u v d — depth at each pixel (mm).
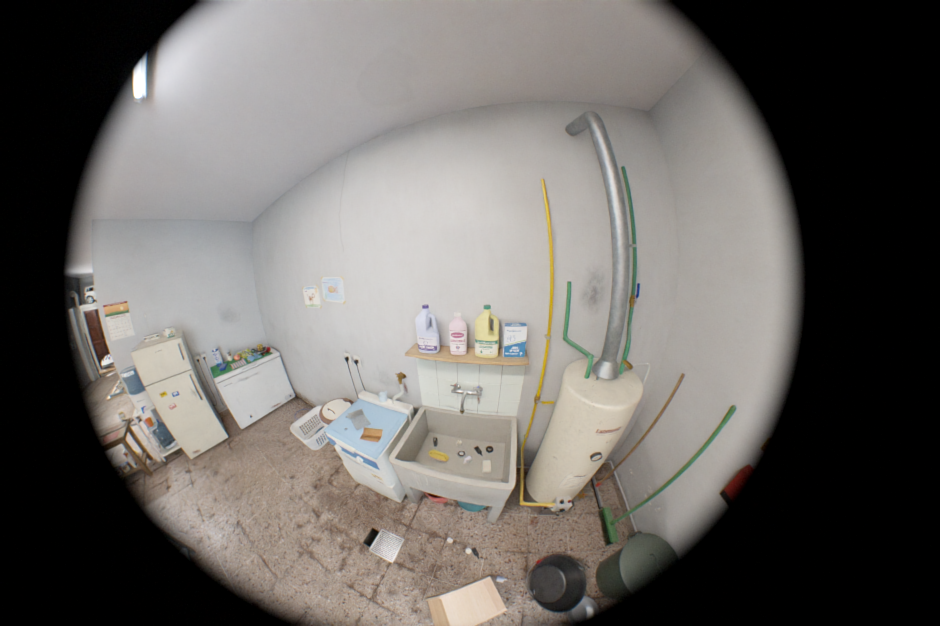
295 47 245
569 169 723
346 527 566
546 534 428
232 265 1774
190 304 1143
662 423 433
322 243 1379
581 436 490
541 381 900
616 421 402
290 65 316
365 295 1278
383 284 1209
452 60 474
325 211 1328
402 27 288
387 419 1084
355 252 1259
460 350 972
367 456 763
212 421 857
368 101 704
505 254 928
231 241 1730
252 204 1518
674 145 336
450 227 1006
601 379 565
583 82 437
